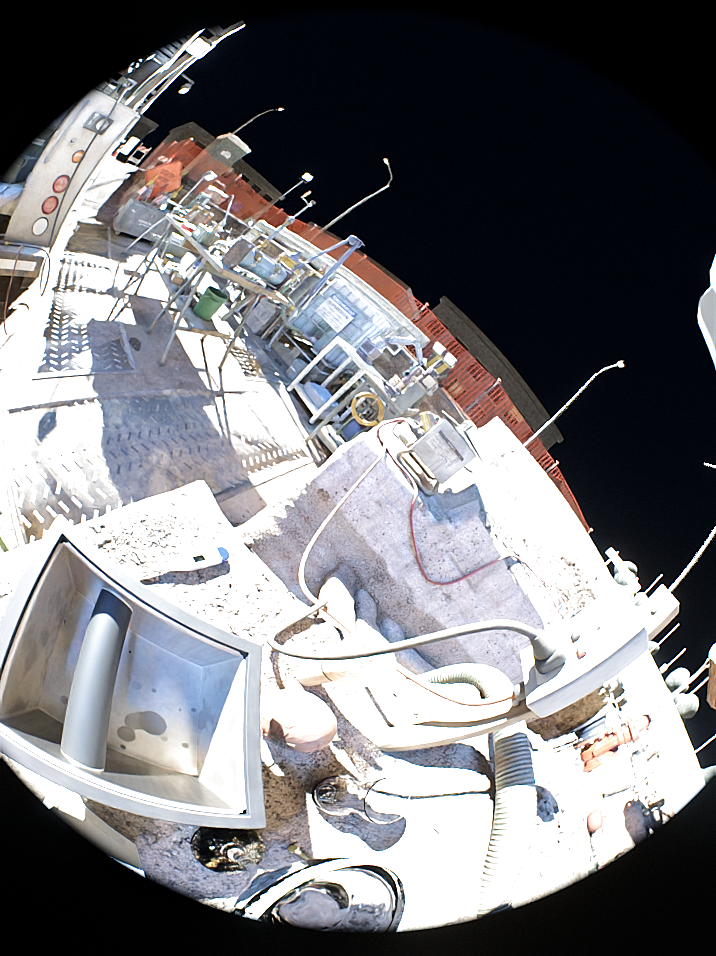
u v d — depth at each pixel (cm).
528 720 82.8
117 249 159.6
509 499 330.8
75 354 83.1
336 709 23.8
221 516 33.8
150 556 21.2
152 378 144.8
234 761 7.2
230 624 23.9
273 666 23.6
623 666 9.6
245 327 350.8
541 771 13.4
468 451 105.5
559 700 11.8
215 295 168.4
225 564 29.1
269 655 24.2
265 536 108.9
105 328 114.9
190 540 27.0
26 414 44.3
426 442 109.4
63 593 8.3
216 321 198.6
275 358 360.3
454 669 39.7
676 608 8.8
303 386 315.3
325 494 110.7
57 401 65.9
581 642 14.1
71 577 9.9
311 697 17.9
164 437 130.8
